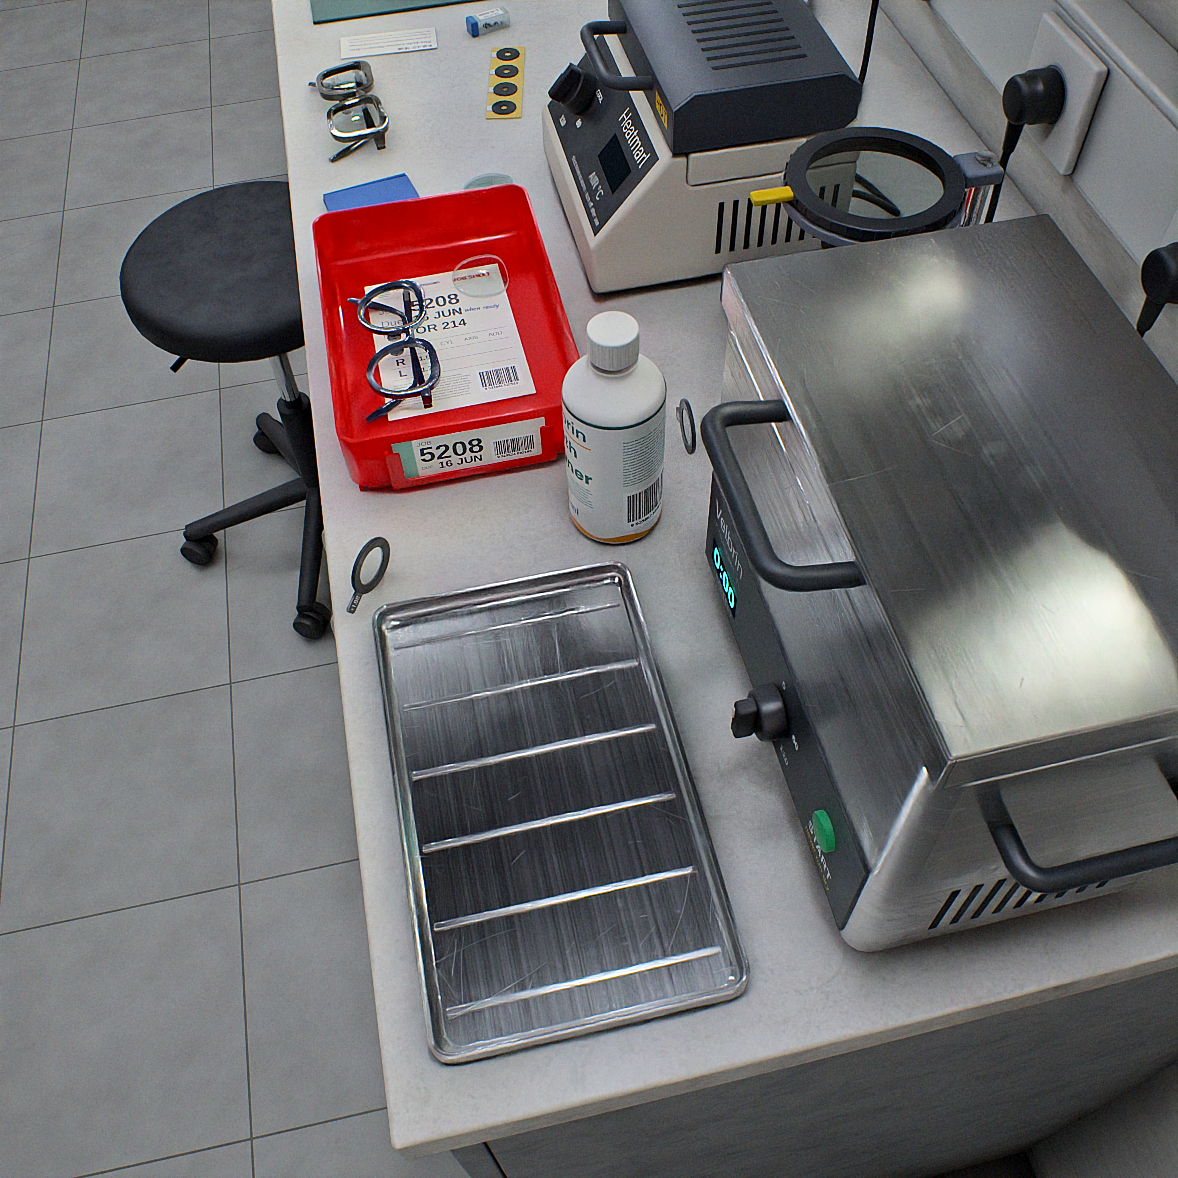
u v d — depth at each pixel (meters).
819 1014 0.549
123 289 1.424
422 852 0.600
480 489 0.753
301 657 1.748
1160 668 0.392
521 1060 0.541
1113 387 0.473
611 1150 0.662
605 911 0.579
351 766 0.636
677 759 0.625
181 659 1.752
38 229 2.410
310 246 0.911
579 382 0.636
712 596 0.697
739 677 0.663
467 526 0.735
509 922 0.577
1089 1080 0.909
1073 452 0.452
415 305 0.852
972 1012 0.560
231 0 2.975
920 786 0.410
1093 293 0.508
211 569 1.854
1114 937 0.567
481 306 0.849
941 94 1.016
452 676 0.664
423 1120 0.526
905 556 0.424
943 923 0.535
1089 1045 0.754
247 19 2.912
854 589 0.436
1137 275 0.802
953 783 0.392
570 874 0.591
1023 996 0.557
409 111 1.022
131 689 1.723
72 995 1.451
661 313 0.851
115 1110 1.368
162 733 1.676
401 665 0.669
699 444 0.772
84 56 2.831
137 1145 1.344
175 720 1.689
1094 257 0.849
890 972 0.560
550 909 0.580
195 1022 1.428
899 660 0.403
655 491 0.696
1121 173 0.731
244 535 1.894
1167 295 0.652
